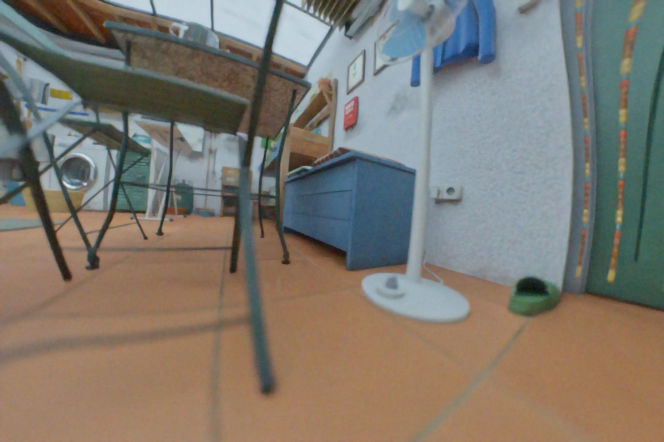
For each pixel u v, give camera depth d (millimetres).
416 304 384
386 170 718
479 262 656
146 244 731
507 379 200
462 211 726
